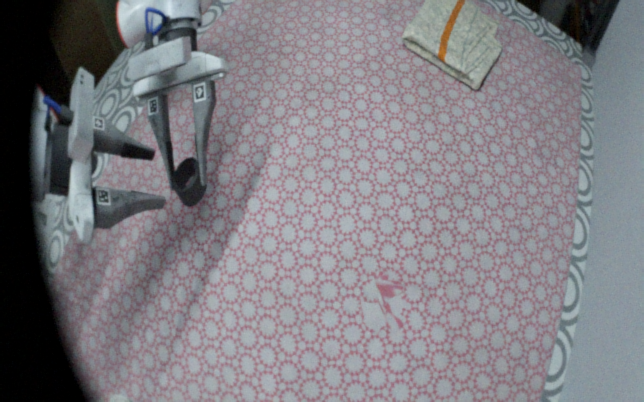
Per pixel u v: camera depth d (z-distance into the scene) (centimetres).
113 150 29.4
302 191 53.8
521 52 75.8
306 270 47.9
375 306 46.0
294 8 75.6
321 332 43.9
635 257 34.8
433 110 63.9
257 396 38.2
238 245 48.4
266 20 73.1
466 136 61.8
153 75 31.2
